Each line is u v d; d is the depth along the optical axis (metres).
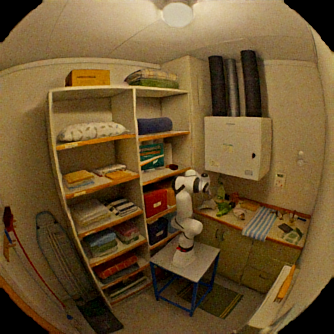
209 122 1.664
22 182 1.090
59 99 1.146
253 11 0.540
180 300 1.525
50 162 1.250
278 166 1.558
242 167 1.497
